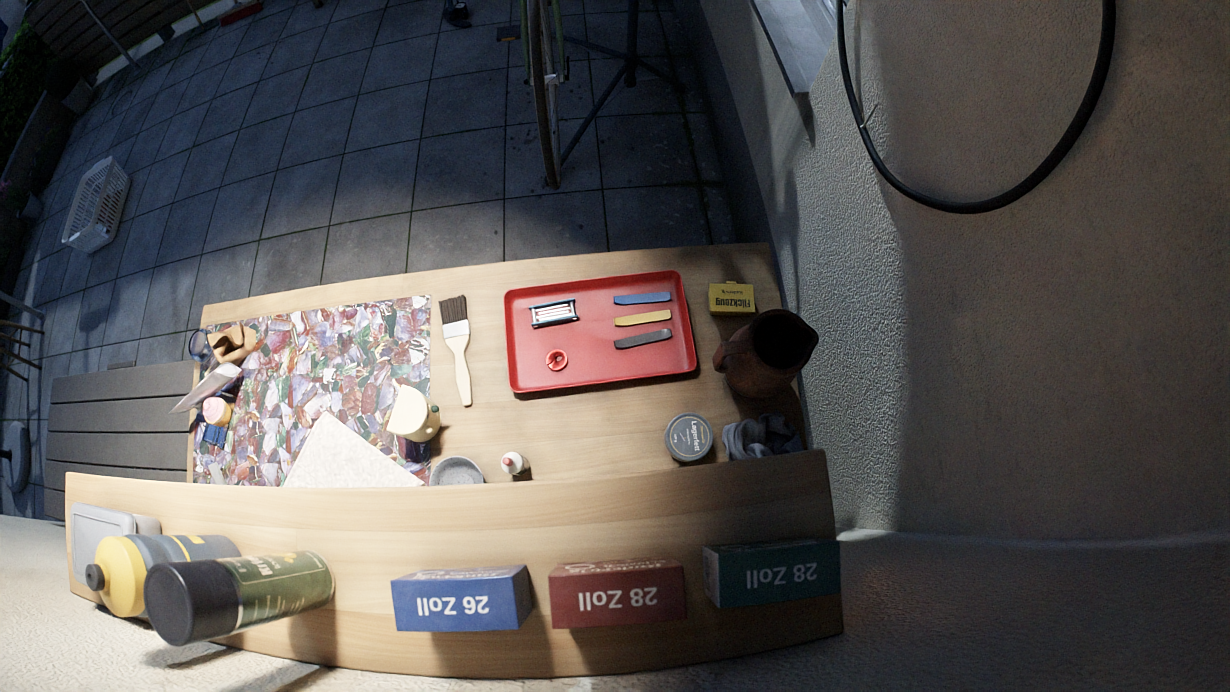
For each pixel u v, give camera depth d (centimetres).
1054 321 45.7
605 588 33.2
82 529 32.3
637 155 197.1
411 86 211.8
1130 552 27.7
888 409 89.3
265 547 39.1
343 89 213.5
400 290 94.6
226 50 235.0
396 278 95.4
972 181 58.1
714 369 81.8
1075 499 41.5
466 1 232.8
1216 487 20.4
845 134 93.3
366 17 232.8
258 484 82.3
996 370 57.7
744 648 37.3
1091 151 35.2
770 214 145.8
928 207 70.1
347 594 38.2
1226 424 20.0
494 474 84.4
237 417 86.2
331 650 36.5
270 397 87.6
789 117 120.2
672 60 215.2
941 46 56.8
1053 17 34.0
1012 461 54.2
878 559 65.3
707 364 90.3
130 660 24.1
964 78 54.0
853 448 105.0
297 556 35.6
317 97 212.8
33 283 185.8
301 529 39.8
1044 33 36.5
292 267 182.8
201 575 22.9
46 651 17.1
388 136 202.2
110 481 39.9
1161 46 20.5
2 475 145.0
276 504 40.4
